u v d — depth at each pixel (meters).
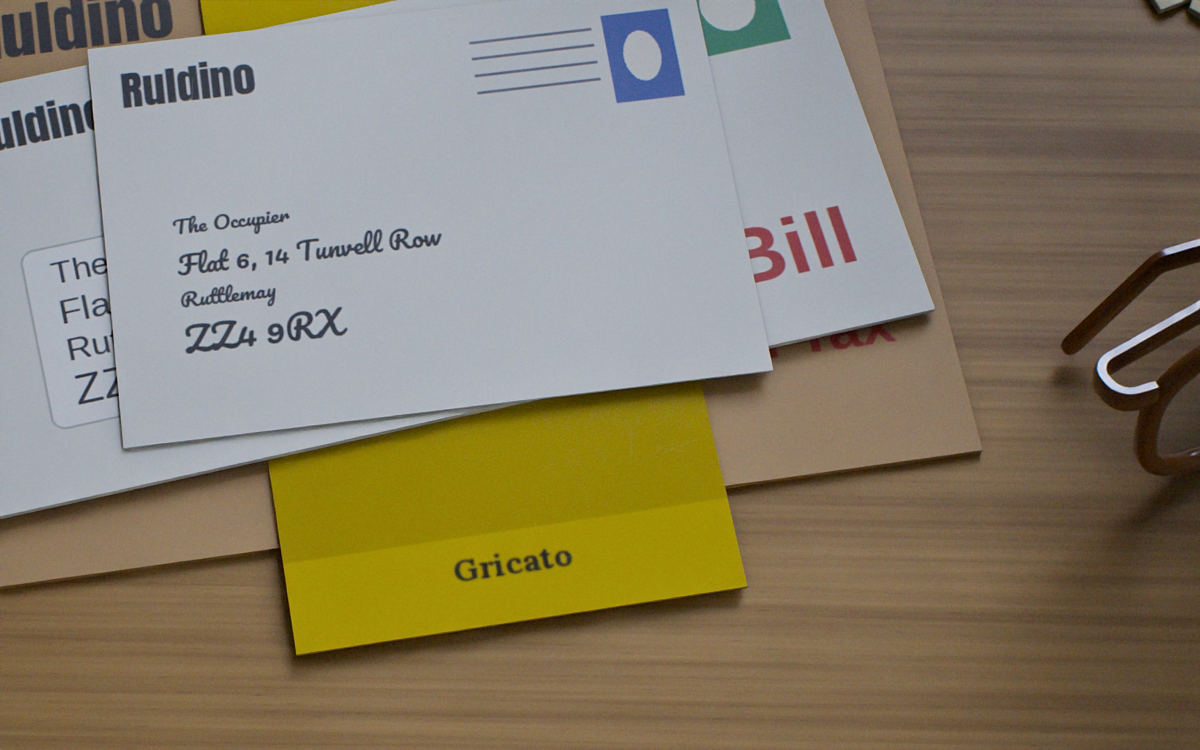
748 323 0.529
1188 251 0.515
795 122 0.550
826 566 0.512
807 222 0.540
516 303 0.532
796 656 0.504
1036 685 0.501
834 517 0.516
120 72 0.557
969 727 0.498
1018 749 0.496
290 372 0.527
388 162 0.547
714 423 0.524
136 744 0.500
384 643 0.507
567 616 0.509
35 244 0.541
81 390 0.527
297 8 0.566
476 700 0.502
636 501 0.516
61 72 0.559
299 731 0.500
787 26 0.560
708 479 0.518
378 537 0.514
